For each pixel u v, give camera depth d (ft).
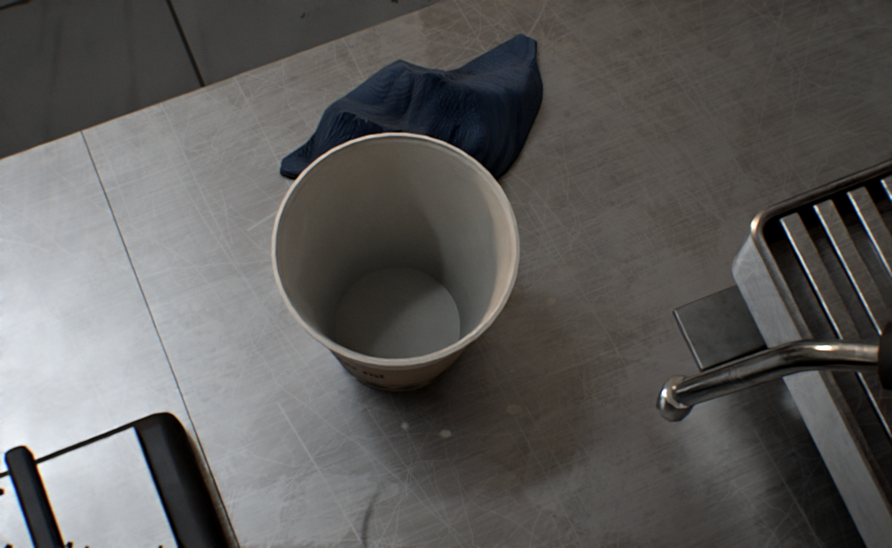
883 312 1.896
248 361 2.141
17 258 2.174
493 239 1.956
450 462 2.109
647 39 2.305
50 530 1.670
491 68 2.269
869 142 2.267
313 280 2.029
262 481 2.093
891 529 1.846
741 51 2.304
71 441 2.101
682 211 2.227
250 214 2.204
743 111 2.275
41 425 2.106
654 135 2.260
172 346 2.144
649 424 2.133
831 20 2.323
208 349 2.144
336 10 5.588
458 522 2.085
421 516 2.086
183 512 2.005
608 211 2.223
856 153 2.262
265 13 5.575
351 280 2.150
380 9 5.595
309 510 2.084
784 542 2.092
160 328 2.151
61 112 5.438
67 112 5.439
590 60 2.292
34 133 5.412
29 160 2.217
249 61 5.518
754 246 1.930
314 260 2.019
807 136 2.267
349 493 2.092
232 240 2.192
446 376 2.144
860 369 1.399
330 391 2.132
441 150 1.924
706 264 2.204
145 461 2.010
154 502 1.994
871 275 2.032
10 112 5.432
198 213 2.202
